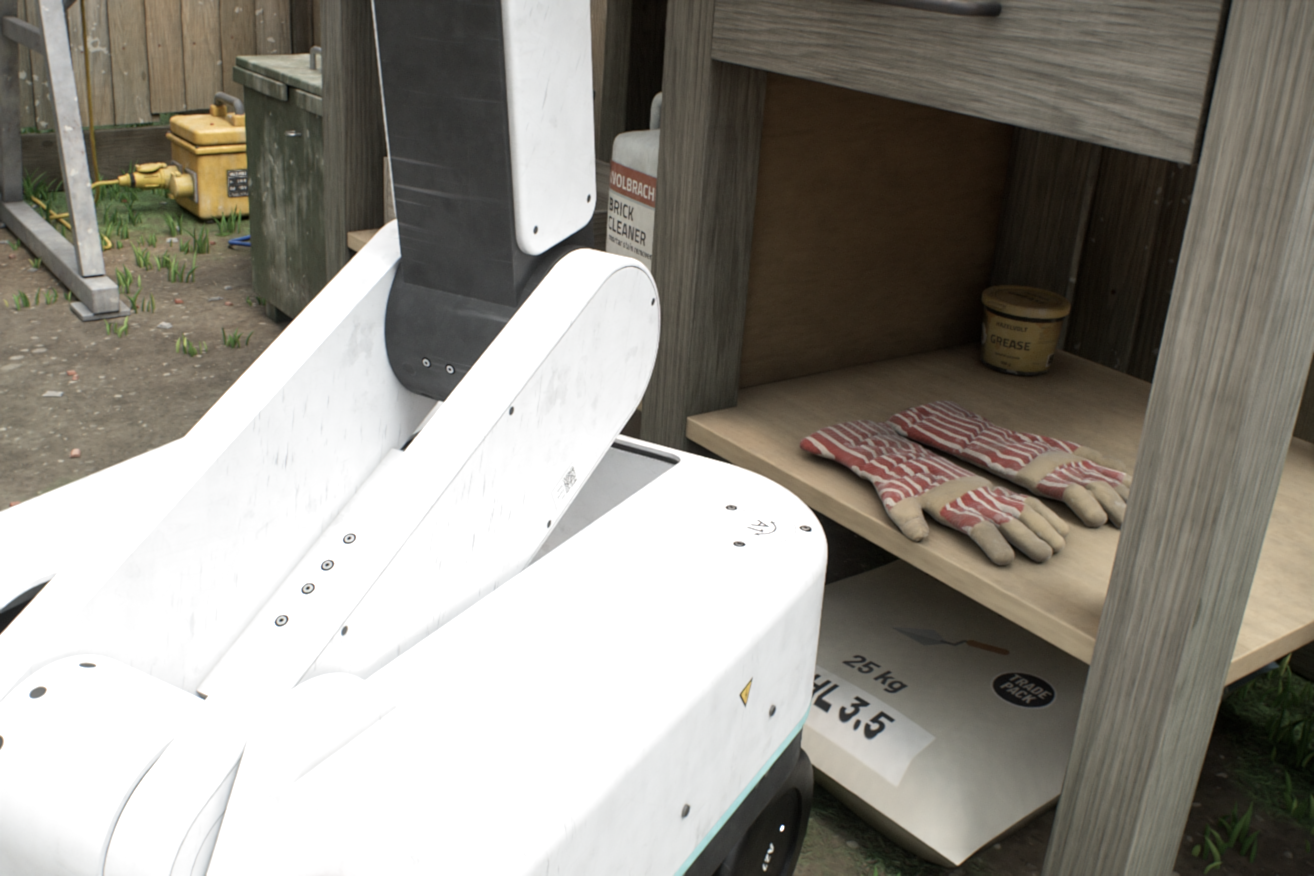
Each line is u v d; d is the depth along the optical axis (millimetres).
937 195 1473
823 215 1382
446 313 927
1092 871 993
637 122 2131
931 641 1342
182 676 856
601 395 939
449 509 802
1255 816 1303
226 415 864
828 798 1295
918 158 1435
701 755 819
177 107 3515
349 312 917
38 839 687
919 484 1139
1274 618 1005
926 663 1303
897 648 1327
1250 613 1011
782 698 938
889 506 1114
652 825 773
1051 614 991
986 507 1103
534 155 865
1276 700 1487
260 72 2313
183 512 822
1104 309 1692
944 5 907
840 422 1329
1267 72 773
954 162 1471
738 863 991
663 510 989
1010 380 1482
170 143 3533
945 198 1483
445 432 819
